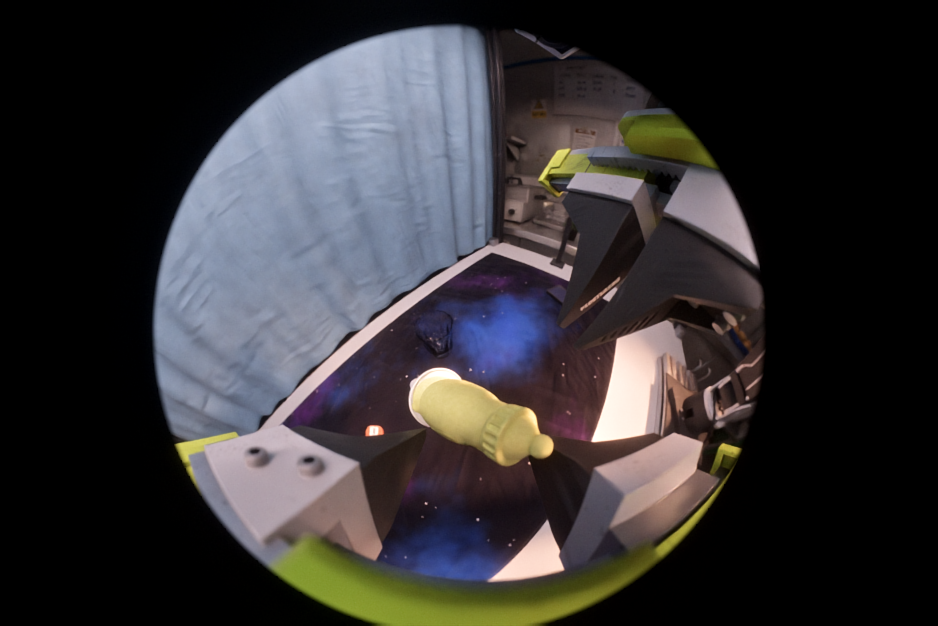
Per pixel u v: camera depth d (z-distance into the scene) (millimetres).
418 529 151
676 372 215
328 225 257
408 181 326
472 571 94
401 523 156
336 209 247
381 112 152
